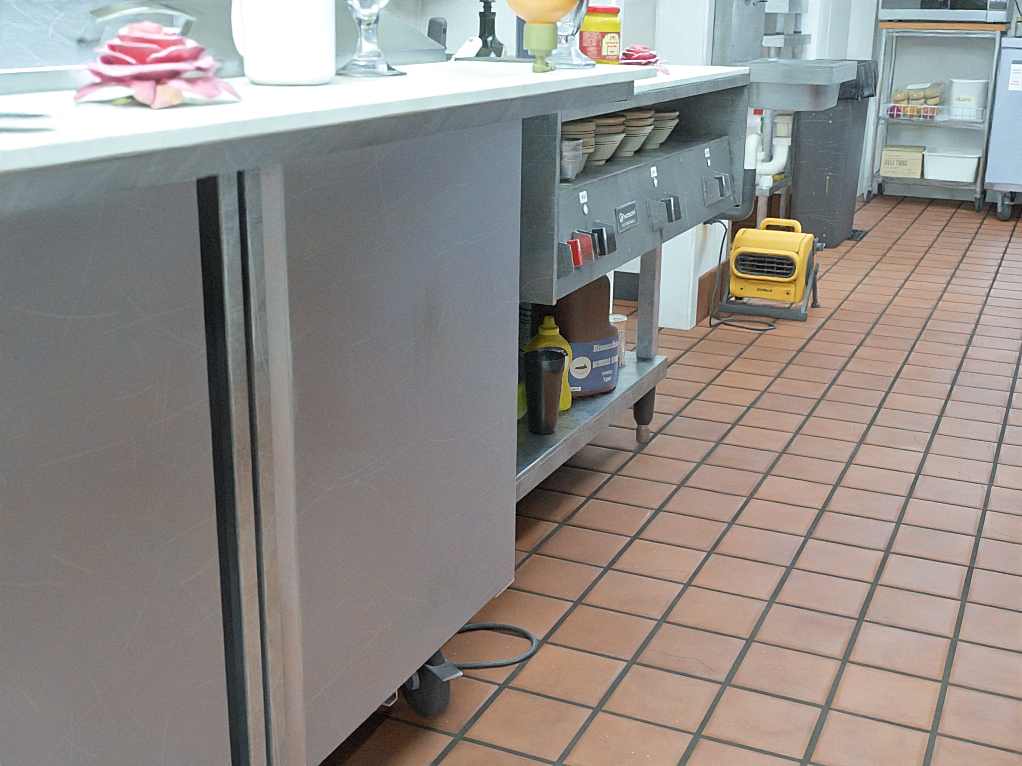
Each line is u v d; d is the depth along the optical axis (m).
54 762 0.965
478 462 1.627
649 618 2.098
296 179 1.159
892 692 1.879
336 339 1.262
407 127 1.035
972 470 2.791
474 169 1.500
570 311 2.502
